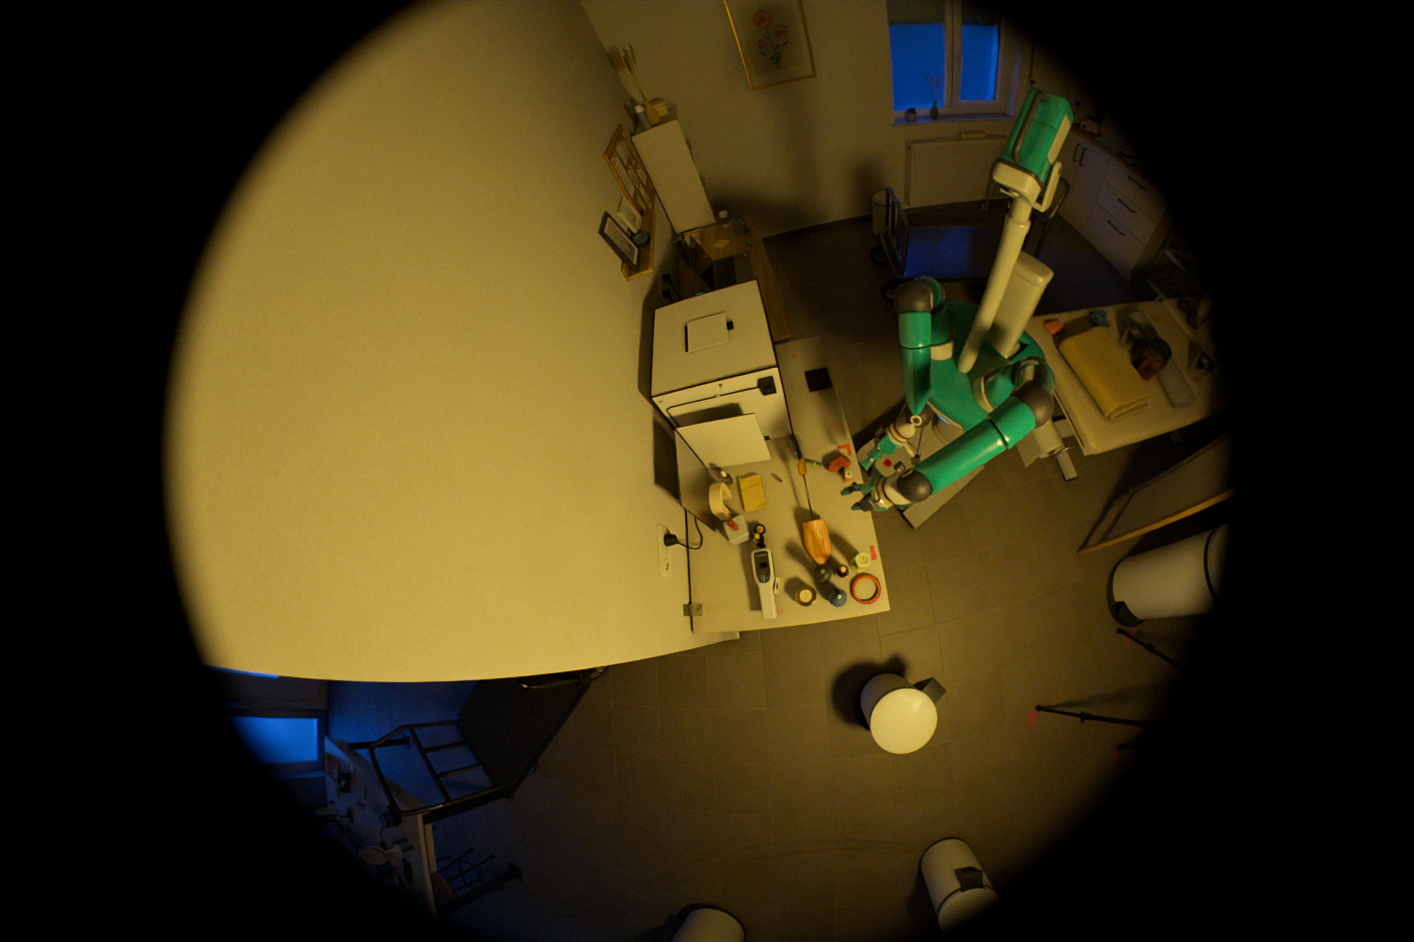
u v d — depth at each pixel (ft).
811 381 4.347
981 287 6.695
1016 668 3.787
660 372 3.472
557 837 4.663
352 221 0.903
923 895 2.550
